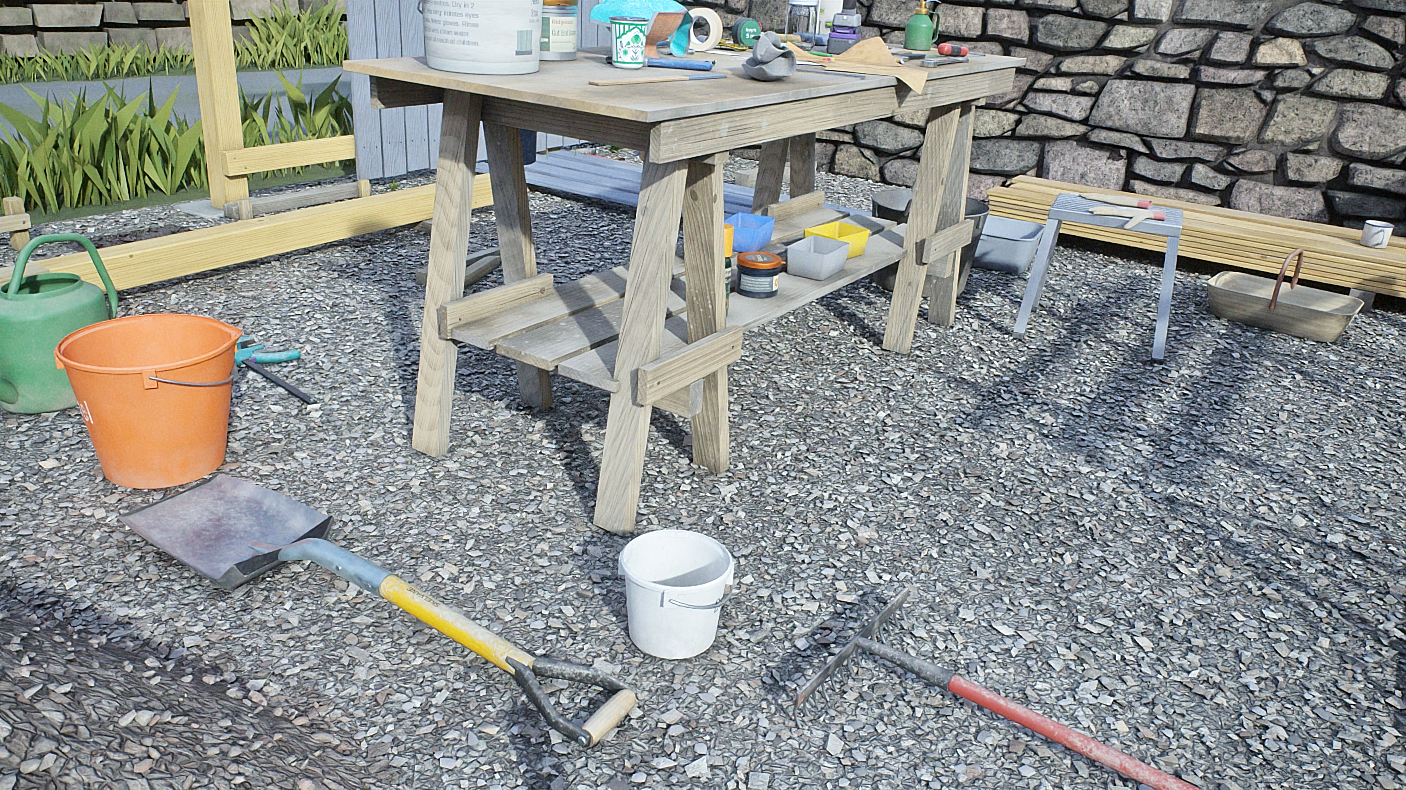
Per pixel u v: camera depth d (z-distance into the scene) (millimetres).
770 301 2423
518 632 1689
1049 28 4631
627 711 1509
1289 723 1603
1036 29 4675
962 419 2602
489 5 1820
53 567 1777
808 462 2320
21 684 1133
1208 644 1782
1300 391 2924
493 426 2378
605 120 1921
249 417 2361
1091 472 2367
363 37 4192
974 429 2549
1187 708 1618
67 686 1166
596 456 2287
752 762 1453
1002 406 2696
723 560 1684
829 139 5382
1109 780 1465
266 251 3322
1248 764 1511
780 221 3154
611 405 1946
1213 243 3892
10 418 2280
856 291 3544
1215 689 1667
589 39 5306
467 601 1758
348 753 1412
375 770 1392
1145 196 4393
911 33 2996
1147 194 4620
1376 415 2783
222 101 3830
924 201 2895
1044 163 4855
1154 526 2154
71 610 1665
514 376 2674
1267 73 4255
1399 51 4008
